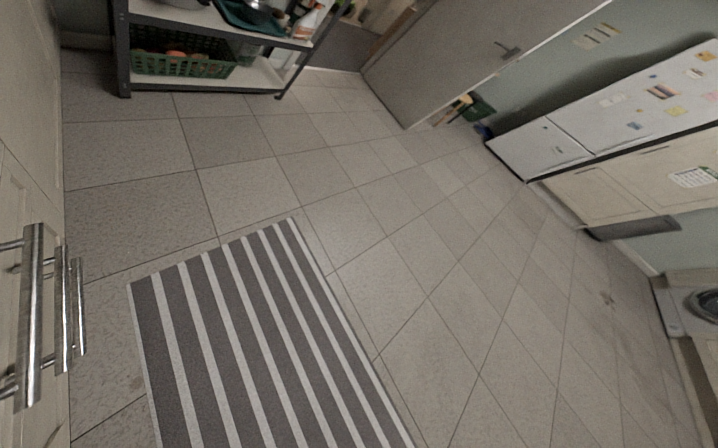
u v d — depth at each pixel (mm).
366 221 1159
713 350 1500
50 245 462
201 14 905
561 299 1454
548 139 2261
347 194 1220
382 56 2232
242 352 646
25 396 166
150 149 907
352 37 3159
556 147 2222
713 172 1675
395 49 2064
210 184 923
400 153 1734
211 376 591
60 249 307
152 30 1136
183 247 747
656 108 1799
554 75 2666
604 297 1698
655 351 1542
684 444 1140
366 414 678
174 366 575
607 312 1588
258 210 942
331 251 969
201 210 845
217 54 1285
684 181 1764
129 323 591
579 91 2539
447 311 1030
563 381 1063
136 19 743
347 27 3378
